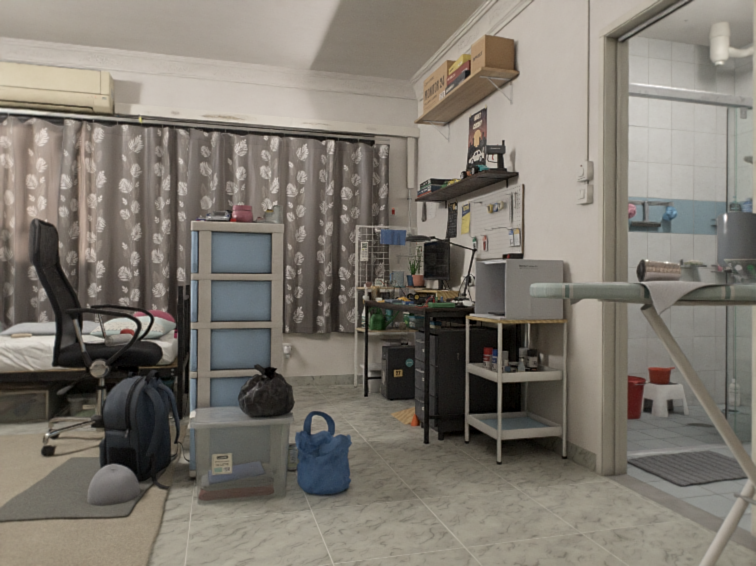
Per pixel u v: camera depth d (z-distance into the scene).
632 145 4.114
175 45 4.353
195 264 2.557
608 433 2.678
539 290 1.009
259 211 4.747
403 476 2.643
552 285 0.983
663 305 0.930
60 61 4.419
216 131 4.734
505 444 3.182
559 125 3.045
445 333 3.245
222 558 1.847
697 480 2.588
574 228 2.908
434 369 3.233
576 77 2.903
